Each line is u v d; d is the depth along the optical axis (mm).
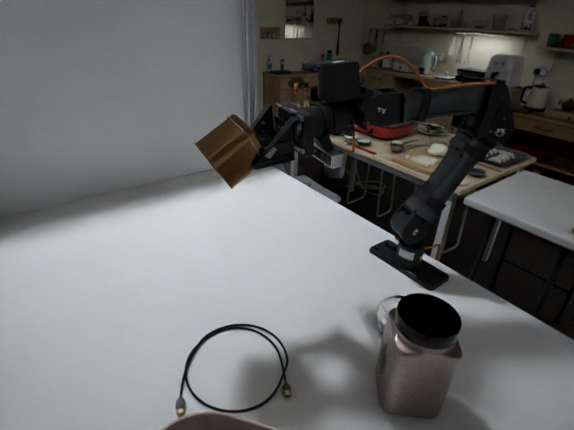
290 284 792
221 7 1149
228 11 1167
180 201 1135
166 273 817
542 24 3097
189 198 1155
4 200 1015
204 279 802
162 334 660
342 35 4548
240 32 1220
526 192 1608
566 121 2847
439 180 744
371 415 528
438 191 745
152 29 1060
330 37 4454
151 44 1076
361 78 4501
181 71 1161
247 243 932
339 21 4384
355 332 672
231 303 736
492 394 558
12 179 1006
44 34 916
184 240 939
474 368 602
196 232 975
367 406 541
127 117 1122
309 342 650
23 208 1053
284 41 4108
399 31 4314
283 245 926
